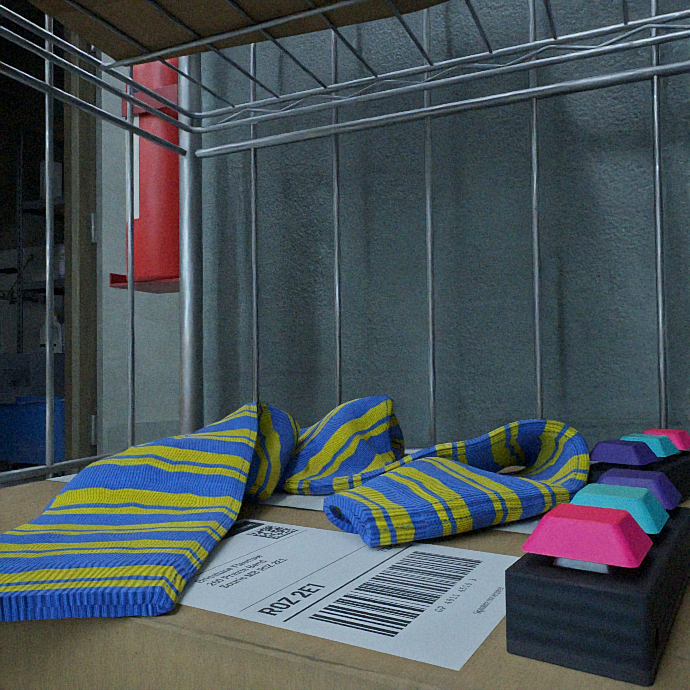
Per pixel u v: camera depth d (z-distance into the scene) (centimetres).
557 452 36.1
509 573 17.3
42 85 50.1
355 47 65.4
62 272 340.8
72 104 53.1
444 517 27.8
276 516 33.7
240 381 70.3
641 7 54.5
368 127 58.7
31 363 291.9
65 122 262.4
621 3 55.1
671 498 23.0
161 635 19.7
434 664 16.5
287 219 68.3
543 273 57.3
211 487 32.1
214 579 23.3
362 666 16.8
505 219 58.8
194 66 66.6
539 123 57.7
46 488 42.2
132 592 20.2
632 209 54.4
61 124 347.7
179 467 32.8
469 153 60.3
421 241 62.1
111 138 255.5
